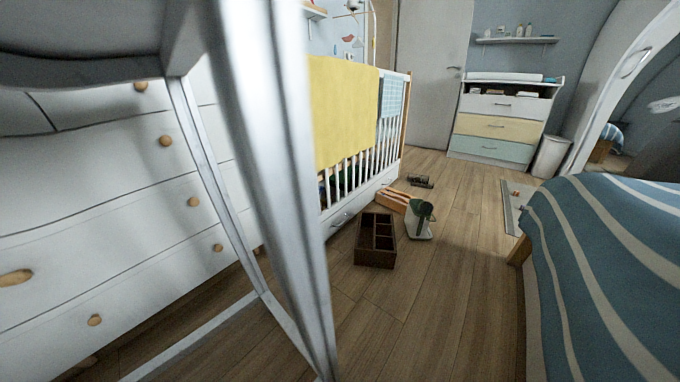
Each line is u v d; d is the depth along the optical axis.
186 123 0.312
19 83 0.157
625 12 0.992
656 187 0.341
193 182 0.568
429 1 1.812
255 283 0.563
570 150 1.363
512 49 1.654
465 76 1.783
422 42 2.058
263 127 0.085
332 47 1.429
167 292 0.578
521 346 0.486
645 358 0.174
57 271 0.331
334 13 1.329
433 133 2.433
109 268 0.426
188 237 0.599
